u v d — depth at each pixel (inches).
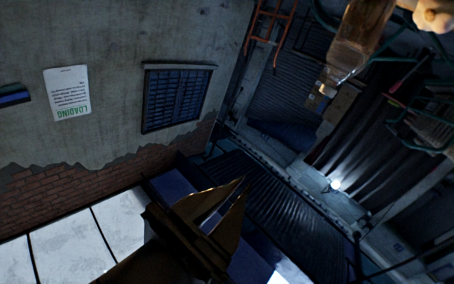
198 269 3.91
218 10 53.23
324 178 111.51
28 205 49.80
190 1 44.72
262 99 148.68
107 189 77.06
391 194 70.95
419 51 35.40
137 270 3.86
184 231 4.41
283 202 95.18
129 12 36.95
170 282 3.79
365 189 86.55
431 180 49.04
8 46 23.69
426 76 44.96
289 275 57.43
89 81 42.61
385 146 71.07
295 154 133.72
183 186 100.79
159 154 88.14
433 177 47.89
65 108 42.07
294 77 118.37
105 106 51.23
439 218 60.99
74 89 40.74
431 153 40.81
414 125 27.21
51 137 44.02
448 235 42.82
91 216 71.67
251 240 71.45
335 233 85.10
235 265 67.81
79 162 57.00
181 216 4.48
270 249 63.21
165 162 96.94
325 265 62.11
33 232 57.06
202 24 53.73
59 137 46.00
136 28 41.27
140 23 40.94
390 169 70.60
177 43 53.20
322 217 104.91
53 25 27.75
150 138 75.92
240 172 109.51
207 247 3.95
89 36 34.88
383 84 63.56
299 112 124.43
